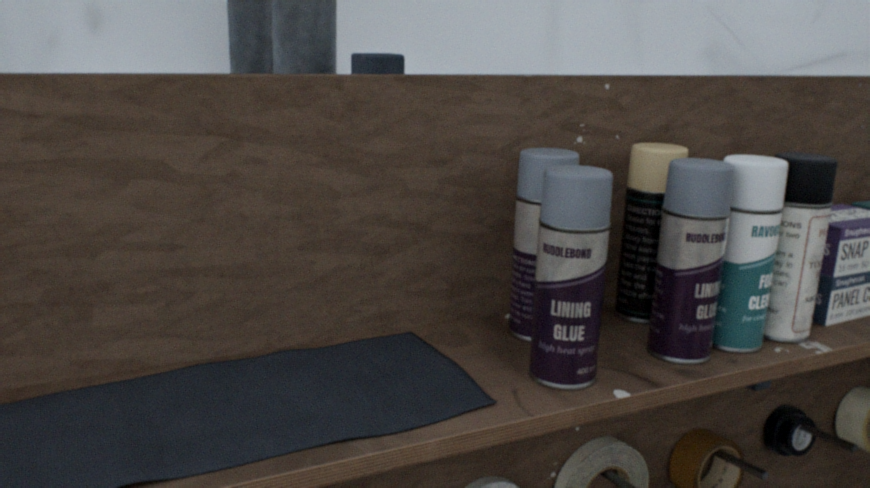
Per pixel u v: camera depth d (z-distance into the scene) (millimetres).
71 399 664
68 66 993
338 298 804
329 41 818
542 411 669
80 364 706
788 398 1190
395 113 779
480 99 817
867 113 1098
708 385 747
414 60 1198
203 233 724
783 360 791
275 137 731
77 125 653
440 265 849
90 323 700
